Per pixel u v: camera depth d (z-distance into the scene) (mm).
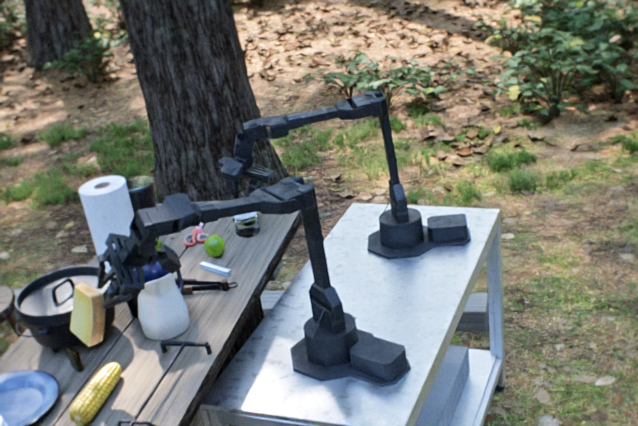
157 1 3642
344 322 1906
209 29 3740
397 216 2347
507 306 3302
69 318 1829
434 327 2026
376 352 1870
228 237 2359
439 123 5172
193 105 3882
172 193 4091
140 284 1609
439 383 2516
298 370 1925
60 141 5893
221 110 3914
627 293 3273
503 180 4355
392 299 2163
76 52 6849
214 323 1963
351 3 8527
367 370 1870
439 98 5624
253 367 1973
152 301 1881
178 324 1919
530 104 5084
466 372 2661
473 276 2258
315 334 1913
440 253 2346
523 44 6001
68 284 1967
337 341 1894
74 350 1829
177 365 1828
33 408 1745
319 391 1860
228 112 3913
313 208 1769
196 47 3743
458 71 6103
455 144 4842
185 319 1937
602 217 3859
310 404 1823
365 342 1910
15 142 5937
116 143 5676
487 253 2418
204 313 2009
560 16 5822
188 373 1796
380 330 2044
